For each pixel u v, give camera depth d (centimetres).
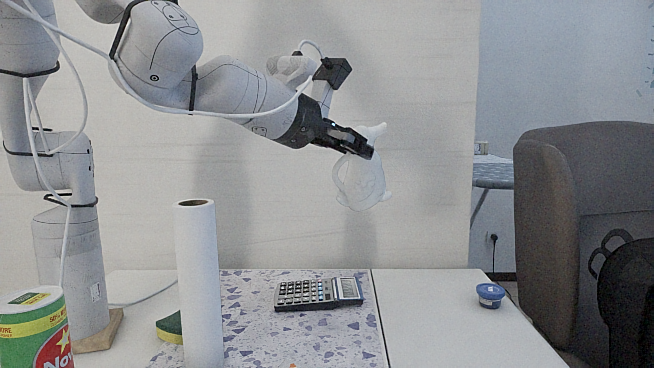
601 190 108.9
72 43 94.7
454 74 93.9
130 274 97.6
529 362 62.4
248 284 90.7
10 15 49.6
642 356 82.7
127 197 101.0
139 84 42.1
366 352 65.2
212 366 60.1
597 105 247.3
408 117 95.9
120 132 98.2
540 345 66.8
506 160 177.3
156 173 99.8
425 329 71.9
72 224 63.8
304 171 98.8
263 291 87.2
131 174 100.0
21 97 55.7
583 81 245.0
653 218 112.5
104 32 94.1
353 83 94.8
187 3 92.5
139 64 40.6
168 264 104.0
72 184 63.6
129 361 63.9
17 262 104.9
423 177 98.4
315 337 69.6
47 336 44.8
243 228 101.8
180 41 39.9
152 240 102.9
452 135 96.4
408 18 91.9
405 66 93.8
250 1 92.1
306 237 101.8
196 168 99.3
